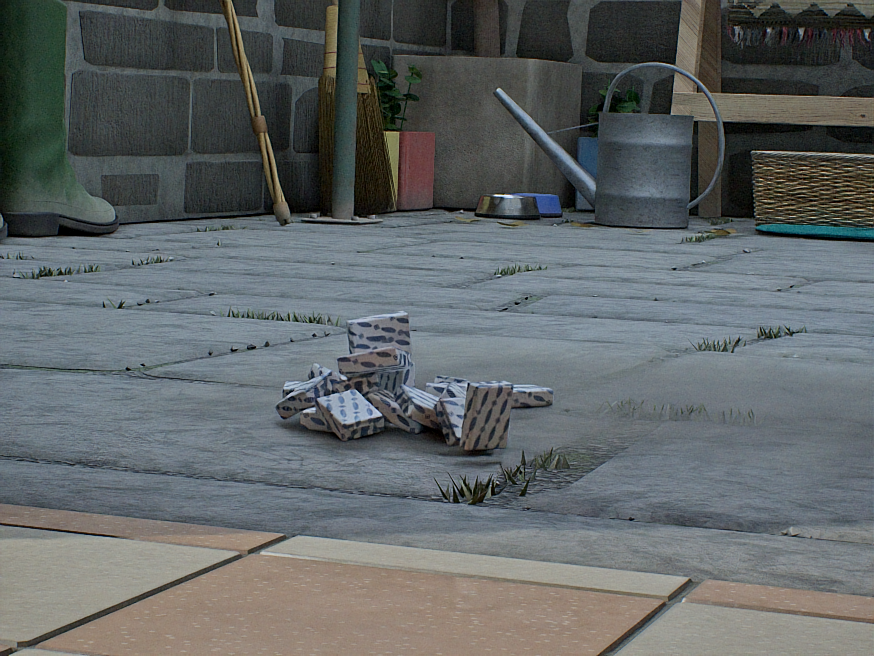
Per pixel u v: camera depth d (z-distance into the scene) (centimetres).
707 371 181.9
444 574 96.7
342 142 406.9
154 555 98.0
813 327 228.0
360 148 429.5
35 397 152.0
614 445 141.2
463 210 487.6
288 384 151.5
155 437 135.8
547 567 98.4
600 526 110.3
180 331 198.7
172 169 394.4
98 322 203.3
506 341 200.4
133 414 144.7
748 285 283.8
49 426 138.8
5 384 159.1
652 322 226.8
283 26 436.2
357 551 100.5
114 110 371.8
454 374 173.2
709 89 485.0
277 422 143.4
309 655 81.0
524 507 117.4
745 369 183.8
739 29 478.2
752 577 99.3
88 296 232.5
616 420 153.2
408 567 97.4
